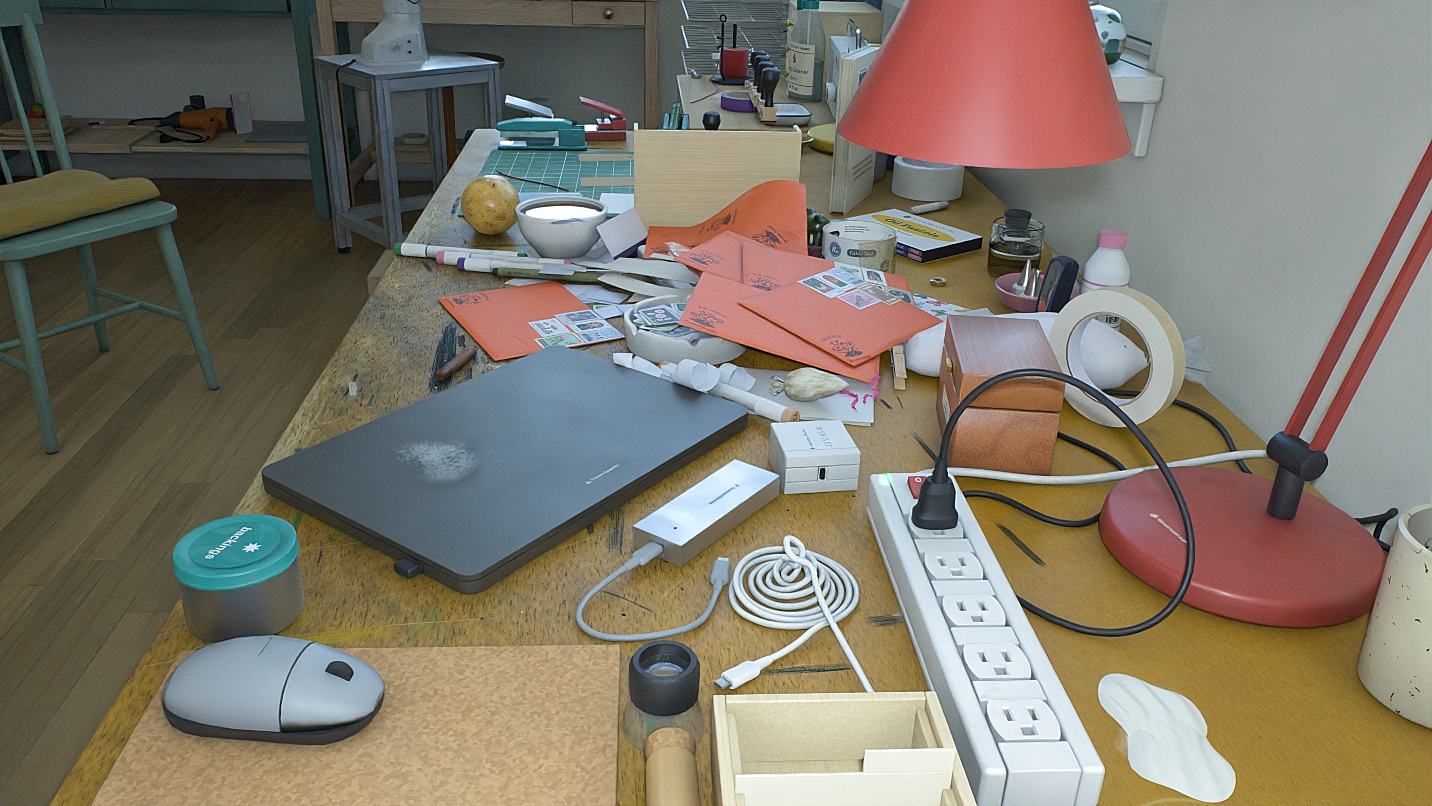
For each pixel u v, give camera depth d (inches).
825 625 26.42
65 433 98.13
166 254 100.61
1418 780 22.76
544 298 46.53
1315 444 28.70
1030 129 20.50
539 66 173.44
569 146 71.26
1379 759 23.29
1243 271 40.85
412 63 132.16
